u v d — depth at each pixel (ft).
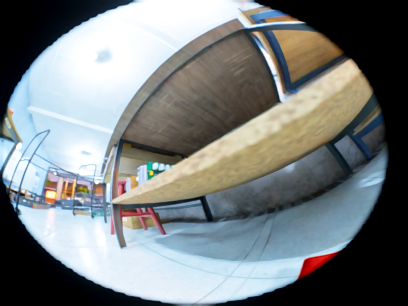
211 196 2.591
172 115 1.858
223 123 2.381
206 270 0.298
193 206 2.652
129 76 5.345
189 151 3.264
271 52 0.888
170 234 1.416
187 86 1.367
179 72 1.118
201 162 0.281
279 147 0.278
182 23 2.157
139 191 0.501
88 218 2.807
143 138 2.237
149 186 0.435
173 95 1.470
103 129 8.739
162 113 1.757
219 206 2.324
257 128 0.204
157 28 2.275
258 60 0.975
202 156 0.285
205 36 0.615
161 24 2.005
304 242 0.239
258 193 1.860
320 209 0.524
